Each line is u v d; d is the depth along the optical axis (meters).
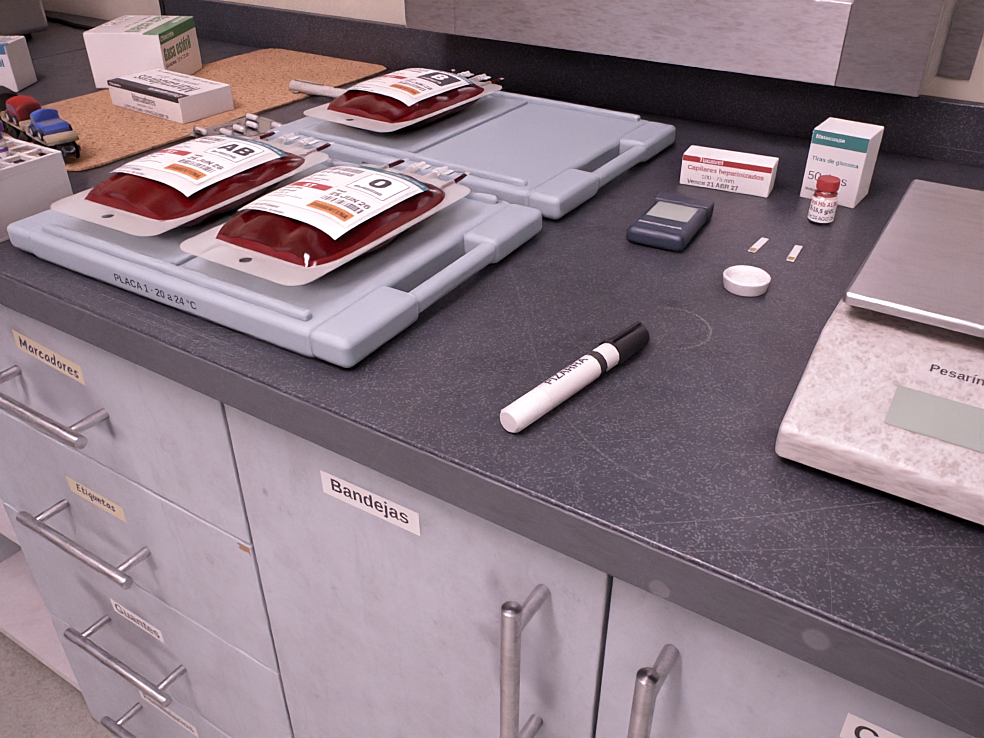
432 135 0.877
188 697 0.947
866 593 0.385
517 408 0.481
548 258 0.683
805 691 0.433
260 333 0.566
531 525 0.454
